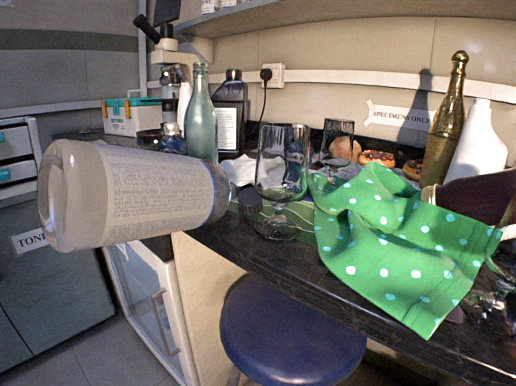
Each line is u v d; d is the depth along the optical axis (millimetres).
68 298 825
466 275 217
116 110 937
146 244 488
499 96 454
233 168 528
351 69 684
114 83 1268
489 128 321
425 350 159
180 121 654
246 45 895
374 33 610
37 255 707
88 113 1206
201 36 932
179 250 444
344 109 736
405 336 168
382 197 302
